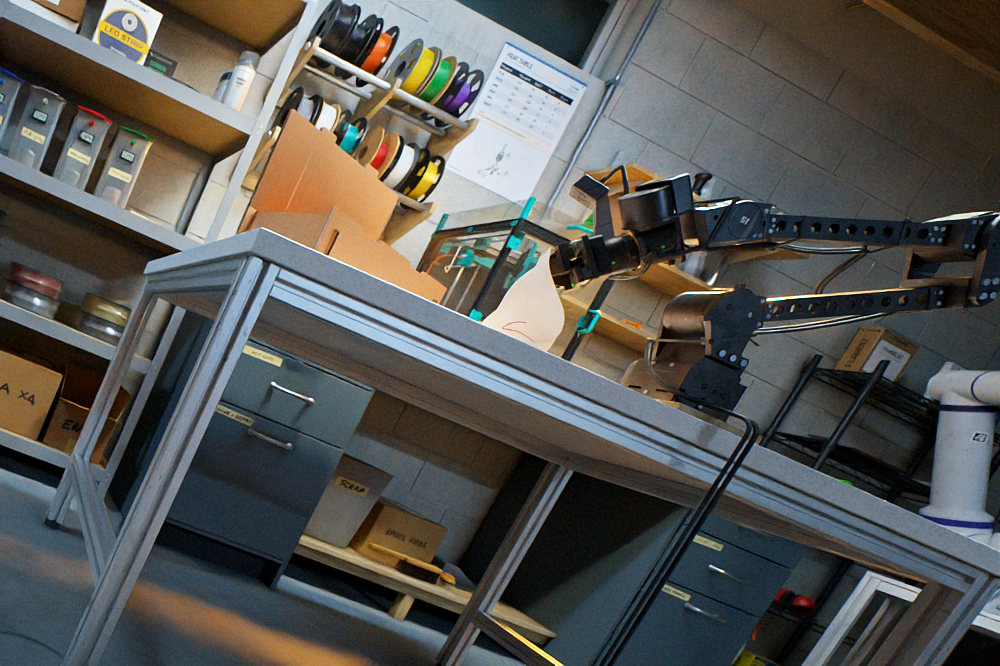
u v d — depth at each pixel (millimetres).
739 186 2420
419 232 2372
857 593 2246
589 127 2311
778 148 2398
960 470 2217
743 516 1244
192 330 2047
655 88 2316
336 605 2038
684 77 2315
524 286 969
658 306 2504
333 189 1152
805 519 913
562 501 2355
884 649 1001
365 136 2191
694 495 1348
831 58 2340
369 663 1640
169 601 1508
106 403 1613
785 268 2506
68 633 1163
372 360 1442
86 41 1744
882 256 2525
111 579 911
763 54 2315
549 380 855
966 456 2206
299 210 1133
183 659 1245
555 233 1845
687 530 860
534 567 2366
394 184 2153
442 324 836
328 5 2081
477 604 1757
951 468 2234
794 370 2608
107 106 2184
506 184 2352
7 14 1716
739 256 2427
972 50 2147
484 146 2316
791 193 2441
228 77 1948
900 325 2598
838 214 2473
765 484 901
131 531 896
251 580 1934
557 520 2347
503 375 865
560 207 2392
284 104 2176
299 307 837
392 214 2348
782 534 1176
